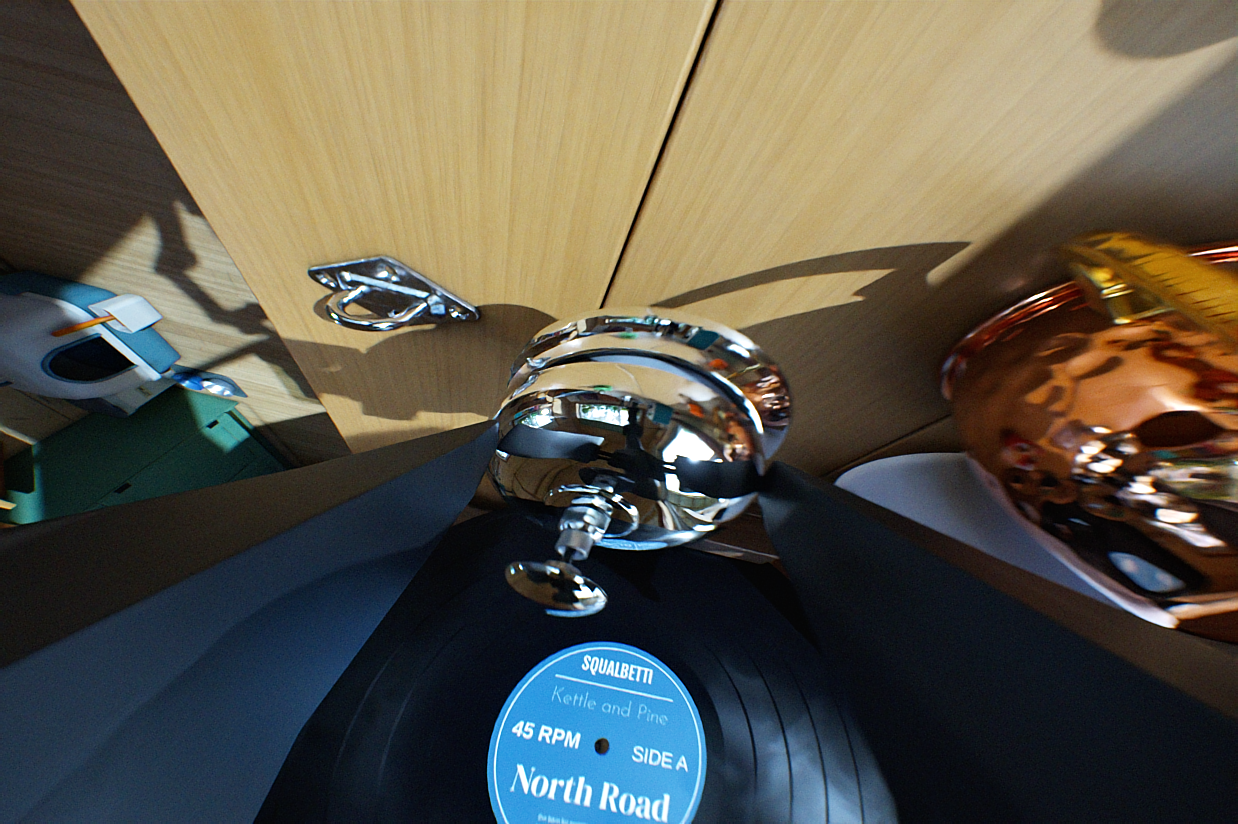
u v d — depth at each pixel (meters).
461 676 0.189
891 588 0.051
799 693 0.212
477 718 0.180
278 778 0.157
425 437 0.062
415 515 0.054
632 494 0.077
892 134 0.088
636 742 0.186
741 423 0.081
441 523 0.064
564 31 0.083
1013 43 0.073
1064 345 0.094
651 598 0.229
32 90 0.832
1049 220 0.096
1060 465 0.086
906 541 0.050
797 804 0.182
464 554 0.224
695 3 0.077
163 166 0.928
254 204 0.135
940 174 0.092
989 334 0.119
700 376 0.096
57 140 0.922
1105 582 0.084
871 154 0.091
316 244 0.144
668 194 0.107
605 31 0.082
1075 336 0.093
